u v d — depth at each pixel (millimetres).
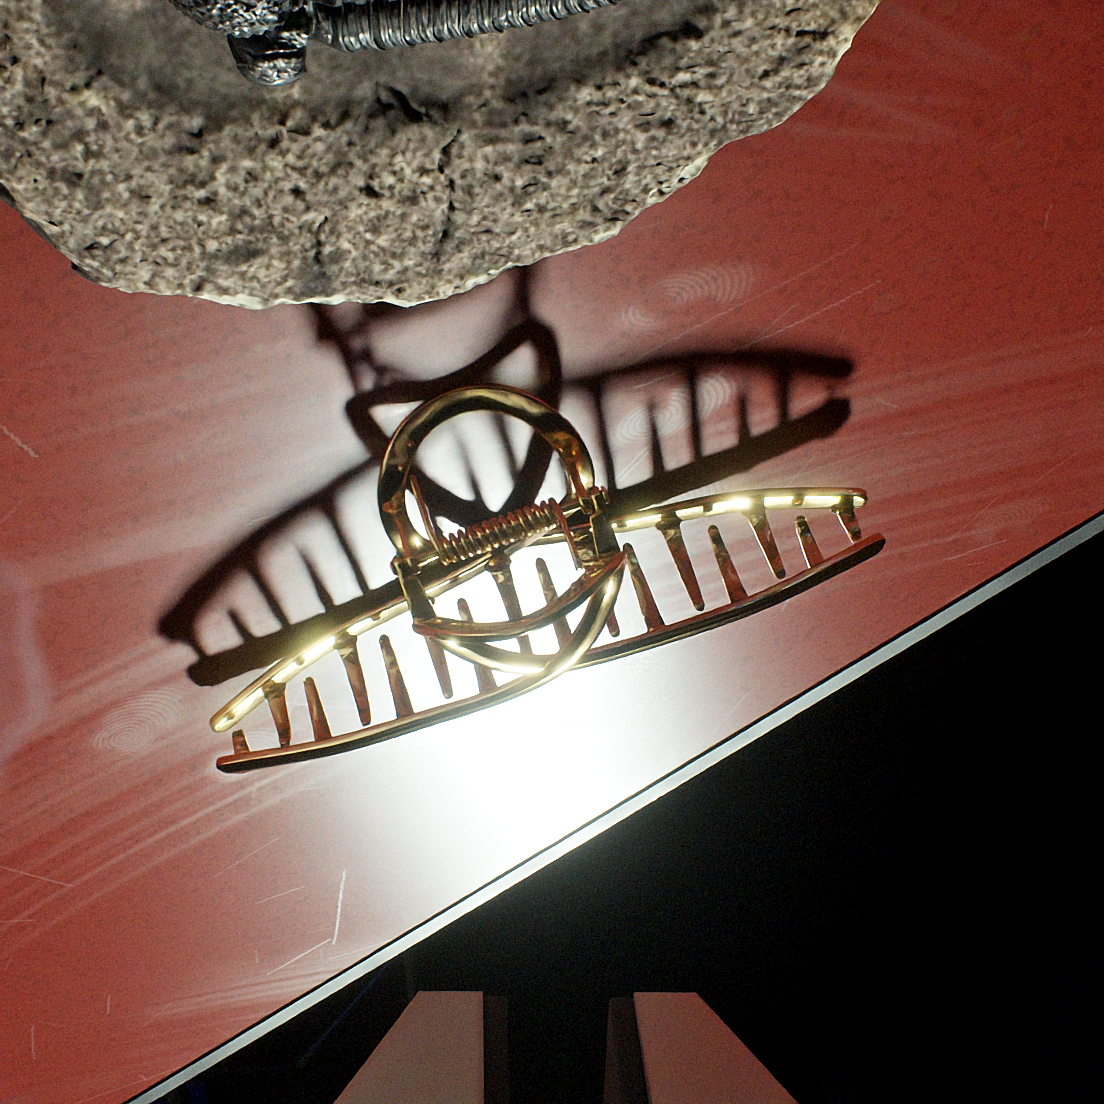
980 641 1908
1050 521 288
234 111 149
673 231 207
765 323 226
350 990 2154
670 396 232
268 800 285
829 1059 2981
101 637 237
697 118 164
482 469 232
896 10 190
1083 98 210
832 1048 2936
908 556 284
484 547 216
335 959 342
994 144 212
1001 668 1977
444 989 2239
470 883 332
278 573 237
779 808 2101
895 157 208
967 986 2885
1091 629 1966
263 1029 357
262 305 166
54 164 146
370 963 347
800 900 2359
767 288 220
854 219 215
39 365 194
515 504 241
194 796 277
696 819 2056
